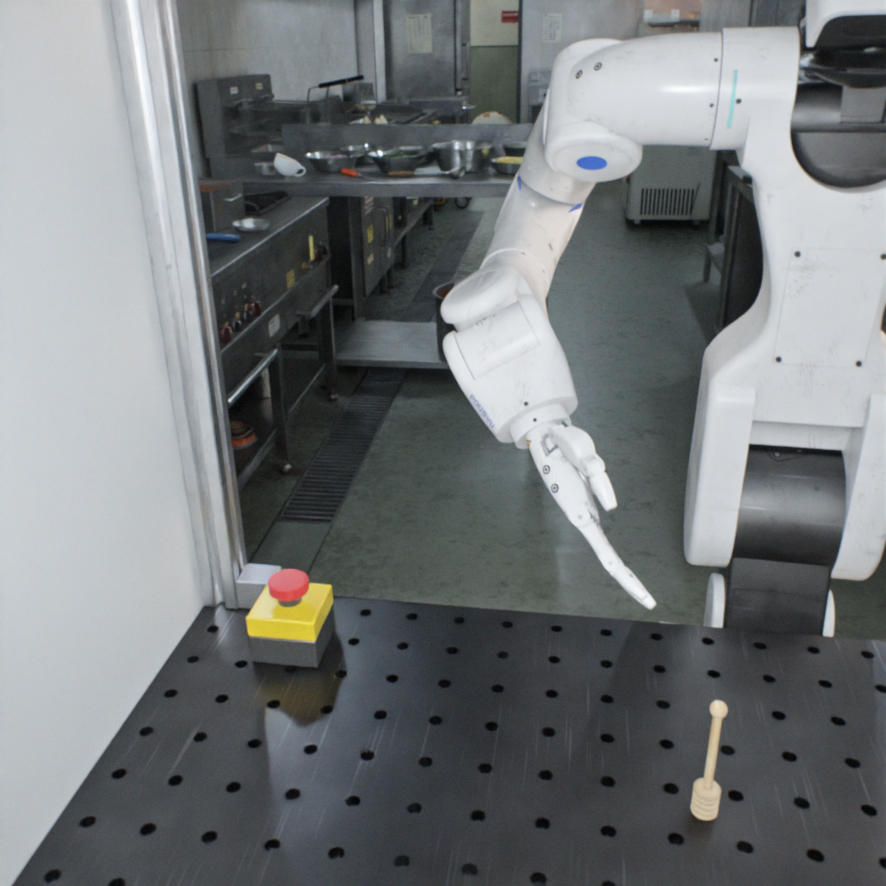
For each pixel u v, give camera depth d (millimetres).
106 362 745
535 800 719
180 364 851
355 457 3167
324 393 3709
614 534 2631
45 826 694
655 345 4207
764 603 990
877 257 808
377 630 928
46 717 687
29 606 657
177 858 674
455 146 3676
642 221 6958
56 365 675
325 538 2637
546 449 767
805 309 847
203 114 4131
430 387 3753
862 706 813
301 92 5739
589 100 807
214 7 4296
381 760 762
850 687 836
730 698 825
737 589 993
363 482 2963
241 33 4660
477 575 2443
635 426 3348
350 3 6885
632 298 4955
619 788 729
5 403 617
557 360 789
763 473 960
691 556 1004
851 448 933
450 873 658
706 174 6445
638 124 800
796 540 953
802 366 878
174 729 800
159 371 840
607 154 842
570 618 942
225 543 931
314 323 4618
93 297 720
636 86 782
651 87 778
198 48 4134
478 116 12908
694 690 836
